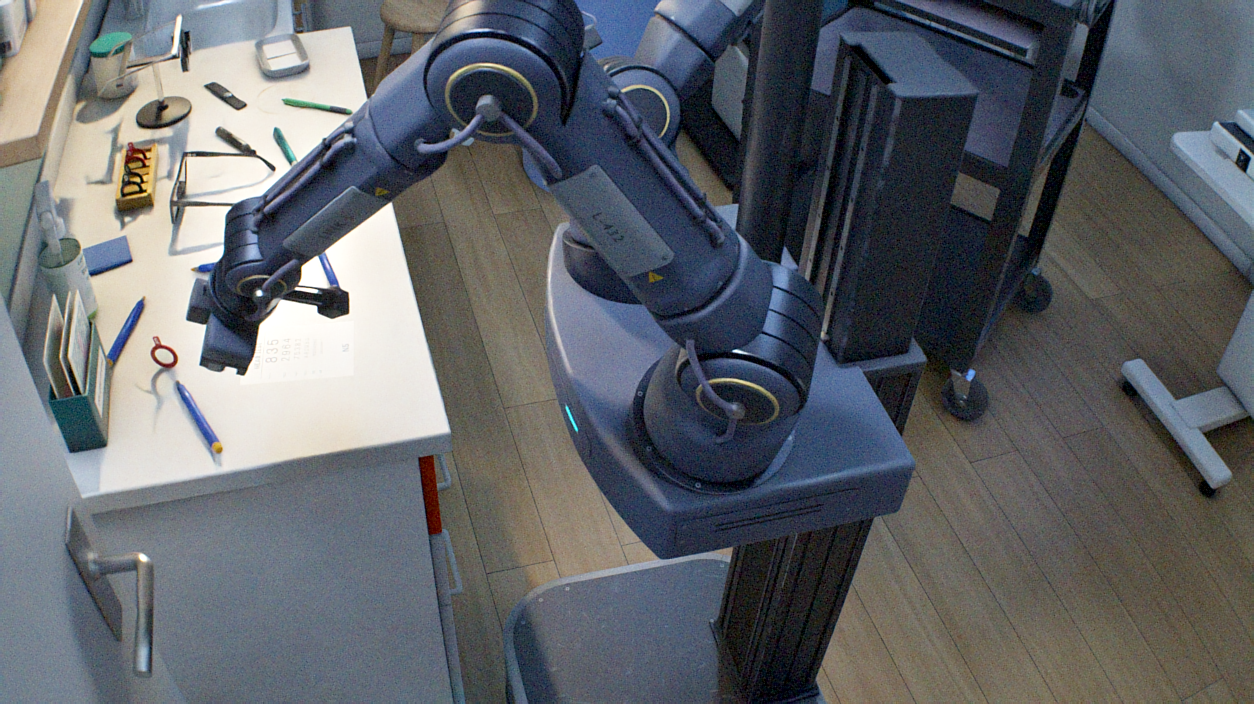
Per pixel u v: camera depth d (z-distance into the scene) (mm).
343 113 1713
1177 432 2378
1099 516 2267
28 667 620
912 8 1940
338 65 1845
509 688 1729
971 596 2098
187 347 1278
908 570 2145
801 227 2693
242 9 2371
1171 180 3308
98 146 1630
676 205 746
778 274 865
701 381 836
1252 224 1870
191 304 930
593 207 724
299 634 1378
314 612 1355
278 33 1990
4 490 652
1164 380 2626
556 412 2438
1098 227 3150
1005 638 2020
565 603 1757
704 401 875
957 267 2606
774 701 1625
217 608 1293
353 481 1215
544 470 2306
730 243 797
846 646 2003
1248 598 2081
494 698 1885
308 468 1168
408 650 1475
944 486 2323
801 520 1037
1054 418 2500
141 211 1492
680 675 1663
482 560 2118
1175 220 3228
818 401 1087
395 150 708
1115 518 2263
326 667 1447
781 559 1401
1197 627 2029
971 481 2336
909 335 1152
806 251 1191
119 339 1263
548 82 641
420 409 1222
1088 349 2703
